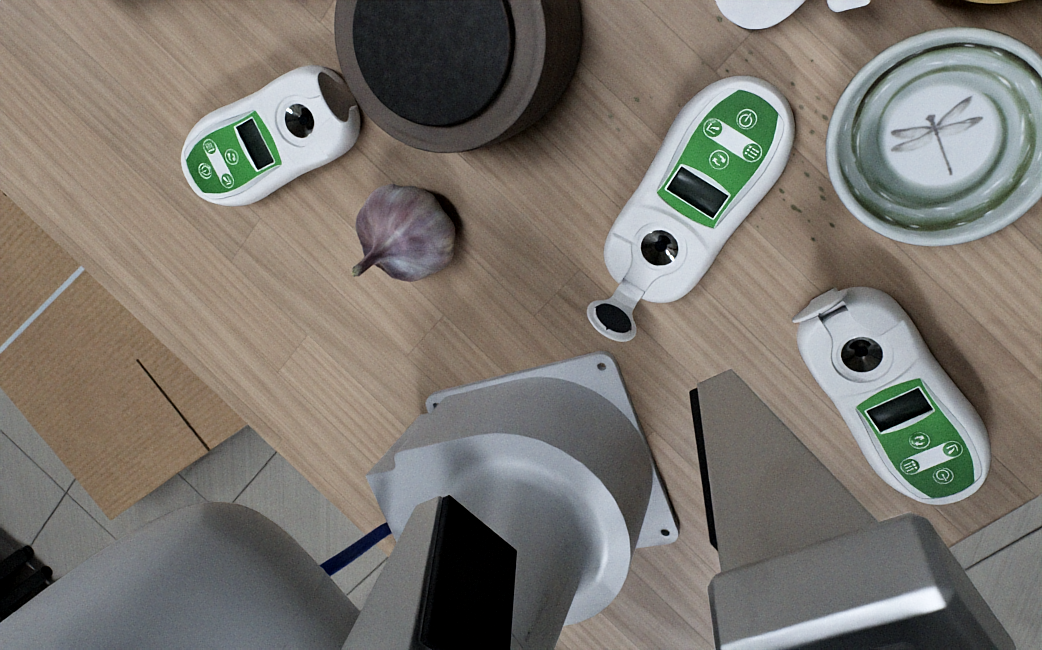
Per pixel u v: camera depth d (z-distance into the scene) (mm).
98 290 1627
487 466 433
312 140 463
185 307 566
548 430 429
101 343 1675
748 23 378
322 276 520
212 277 549
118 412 1729
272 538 285
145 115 522
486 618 152
